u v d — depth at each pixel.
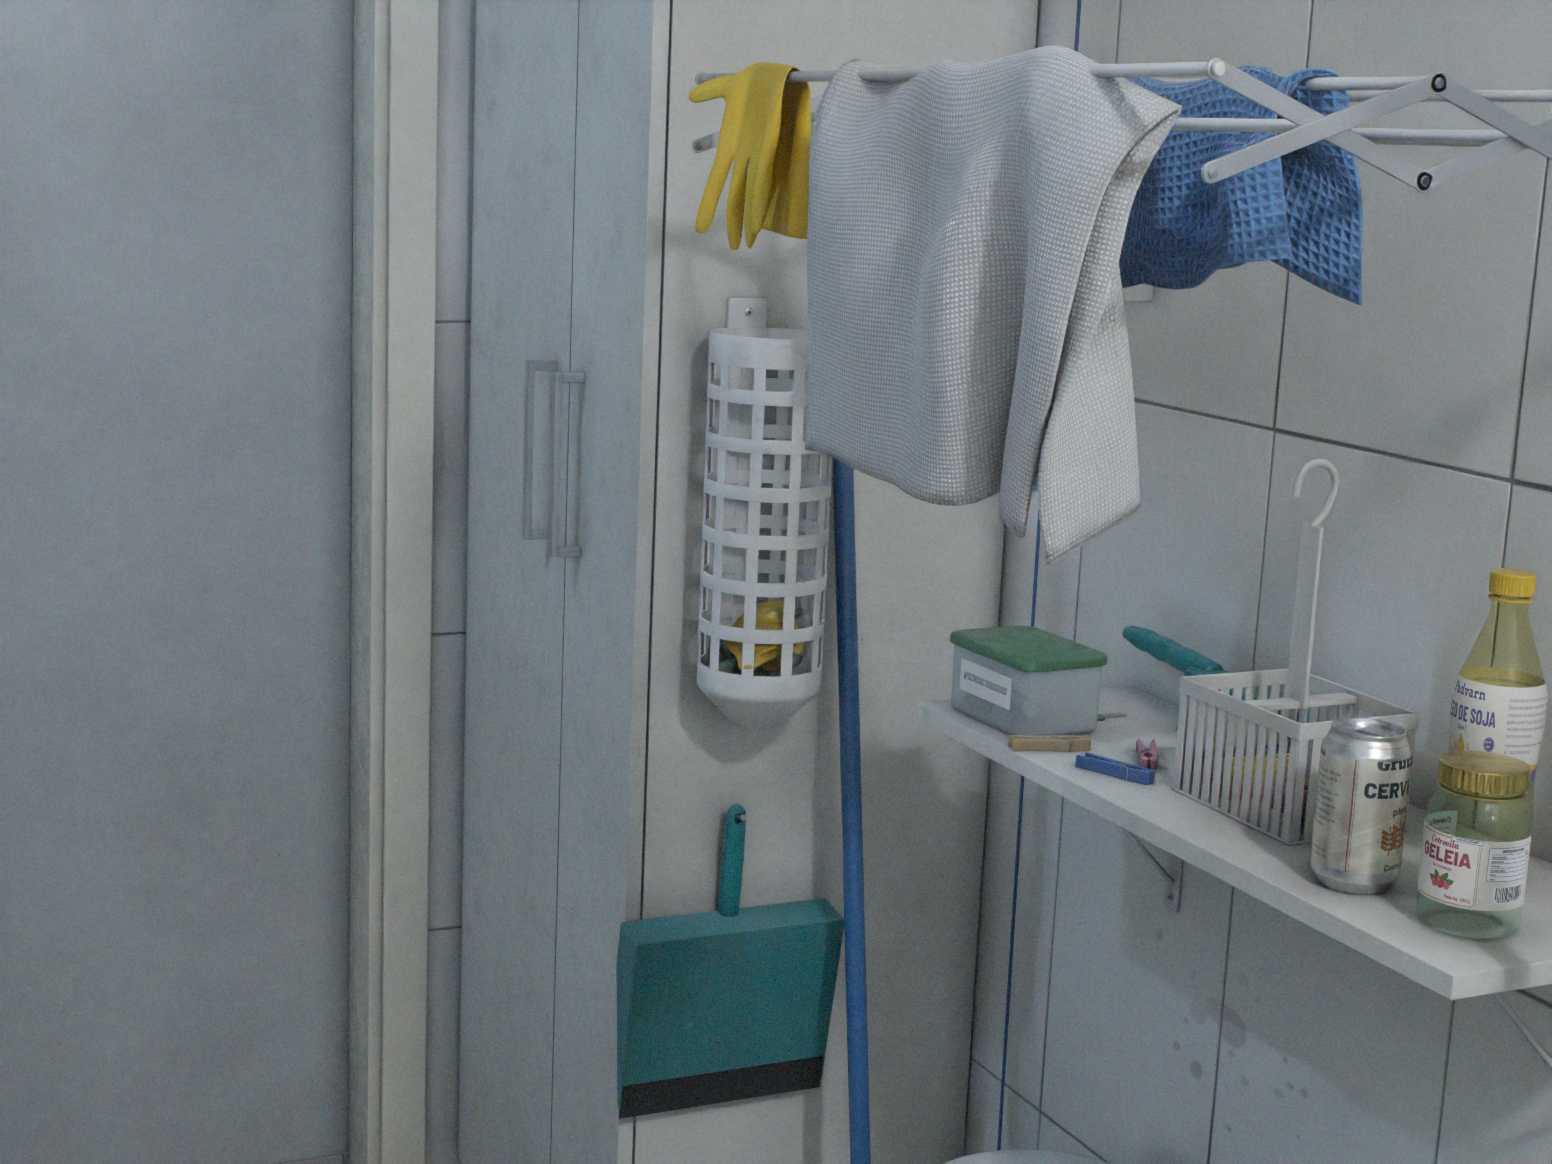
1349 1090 1.957
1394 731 1.628
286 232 2.750
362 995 2.919
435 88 2.676
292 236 2.754
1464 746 1.650
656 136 2.182
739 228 1.820
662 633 2.292
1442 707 1.827
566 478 2.446
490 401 2.682
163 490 2.749
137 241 2.676
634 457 2.255
